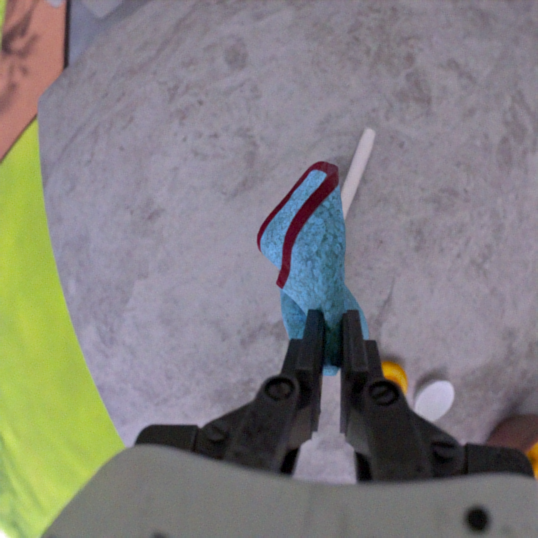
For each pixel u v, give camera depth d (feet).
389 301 1.095
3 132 4.782
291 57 0.995
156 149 1.140
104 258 1.263
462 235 1.001
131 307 1.277
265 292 1.165
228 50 1.024
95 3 2.834
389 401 0.181
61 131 1.204
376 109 0.982
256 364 1.221
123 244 1.233
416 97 0.941
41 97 1.196
